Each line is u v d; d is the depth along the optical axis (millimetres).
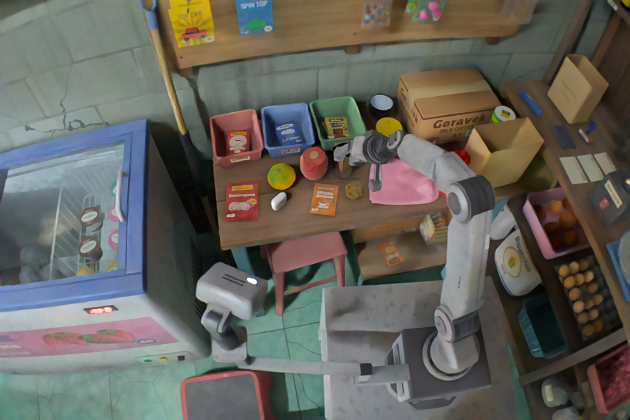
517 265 1598
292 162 1271
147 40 1050
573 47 1340
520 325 1638
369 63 1290
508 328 1654
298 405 1570
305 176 1227
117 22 976
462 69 1291
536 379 1443
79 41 988
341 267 1552
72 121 1220
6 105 1080
